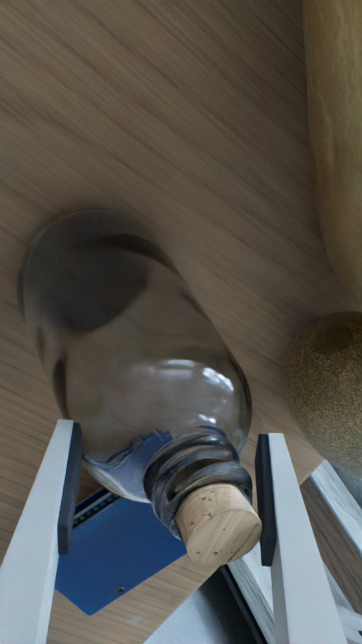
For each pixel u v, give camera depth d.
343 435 0.257
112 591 0.310
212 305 0.266
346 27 0.172
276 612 0.171
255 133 0.237
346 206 0.198
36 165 0.225
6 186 0.226
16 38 0.207
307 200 0.254
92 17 0.209
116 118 0.224
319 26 0.177
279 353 0.285
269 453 0.195
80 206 0.235
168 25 0.215
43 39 0.208
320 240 0.264
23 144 0.221
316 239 0.263
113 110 0.222
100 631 0.346
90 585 0.305
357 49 0.173
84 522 0.286
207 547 0.180
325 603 0.162
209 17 0.216
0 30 0.205
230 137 0.236
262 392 0.293
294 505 0.181
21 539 0.169
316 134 0.194
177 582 0.341
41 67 0.212
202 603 0.679
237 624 0.694
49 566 0.165
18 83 0.212
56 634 0.339
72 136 0.223
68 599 0.306
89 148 0.226
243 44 0.222
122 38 0.213
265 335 0.279
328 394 0.254
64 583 0.300
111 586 0.309
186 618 0.645
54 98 0.217
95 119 0.222
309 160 0.247
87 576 0.302
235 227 0.252
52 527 0.172
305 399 0.259
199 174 0.239
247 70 0.226
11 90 0.213
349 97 0.179
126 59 0.216
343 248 0.210
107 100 0.220
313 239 0.263
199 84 0.225
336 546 0.879
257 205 0.250
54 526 0.172
